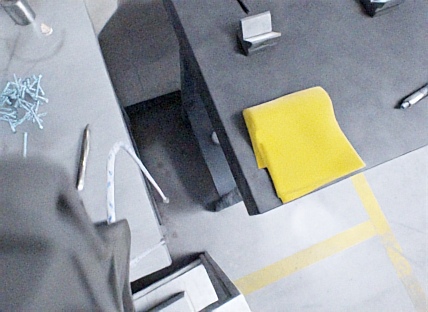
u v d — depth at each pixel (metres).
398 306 1.336
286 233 1.376
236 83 0.599
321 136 0.563
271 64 0.618
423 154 1.548
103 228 0.110
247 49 0.605
